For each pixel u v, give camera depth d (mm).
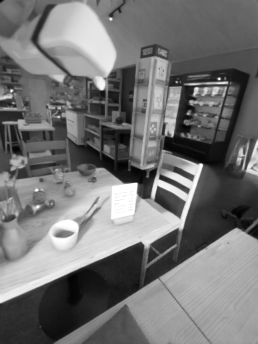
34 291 1093
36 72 309
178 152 4832
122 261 1361
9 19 174
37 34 205
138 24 4791
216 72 3520
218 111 4232
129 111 3361
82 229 623
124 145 3593
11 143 3729
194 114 4378
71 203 772
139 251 1469
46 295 1068
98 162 3514
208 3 3272
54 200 783
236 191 2742
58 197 809
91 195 851
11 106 3730
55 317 959
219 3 3152
